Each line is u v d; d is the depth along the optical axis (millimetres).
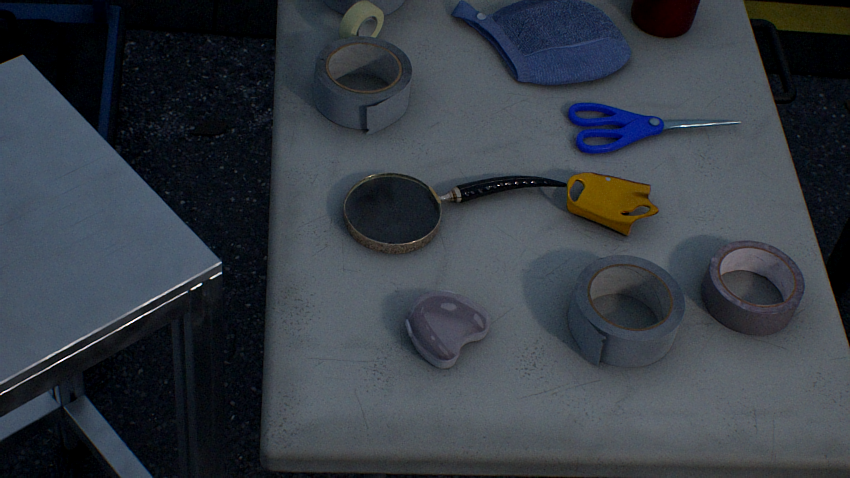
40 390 1338
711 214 1541
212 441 1633
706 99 1667
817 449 1344
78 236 1411
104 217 1431
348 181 1524
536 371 1376
